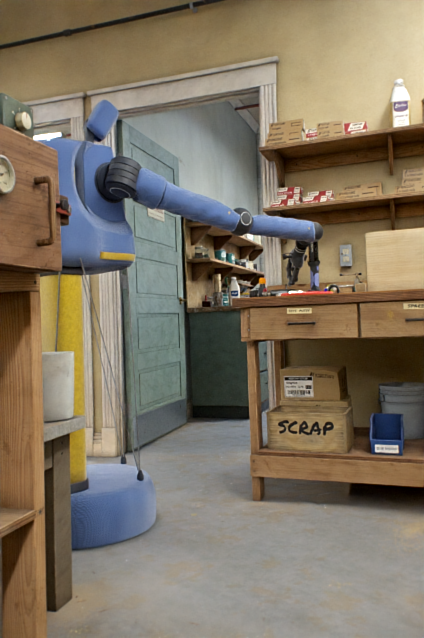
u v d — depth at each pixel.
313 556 2.089
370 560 2.042
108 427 3.768
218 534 2.330
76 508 2.254
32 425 1.290
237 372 4.980
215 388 5.044
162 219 4.449
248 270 6.277
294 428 2.688
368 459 2.541
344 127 3.162
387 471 2.516
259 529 2.368
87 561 2.126
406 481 2.491
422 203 3.151
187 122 5.420
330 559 2.060
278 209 3.203
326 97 3.341
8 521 1.220
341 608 1.718
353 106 3.292
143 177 2.376
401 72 3.210
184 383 4.757
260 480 2.732
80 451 2.322
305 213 3.348
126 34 3.755
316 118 3.358
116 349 3.780
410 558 2.049
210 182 5.992
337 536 2.269
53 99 3.883
